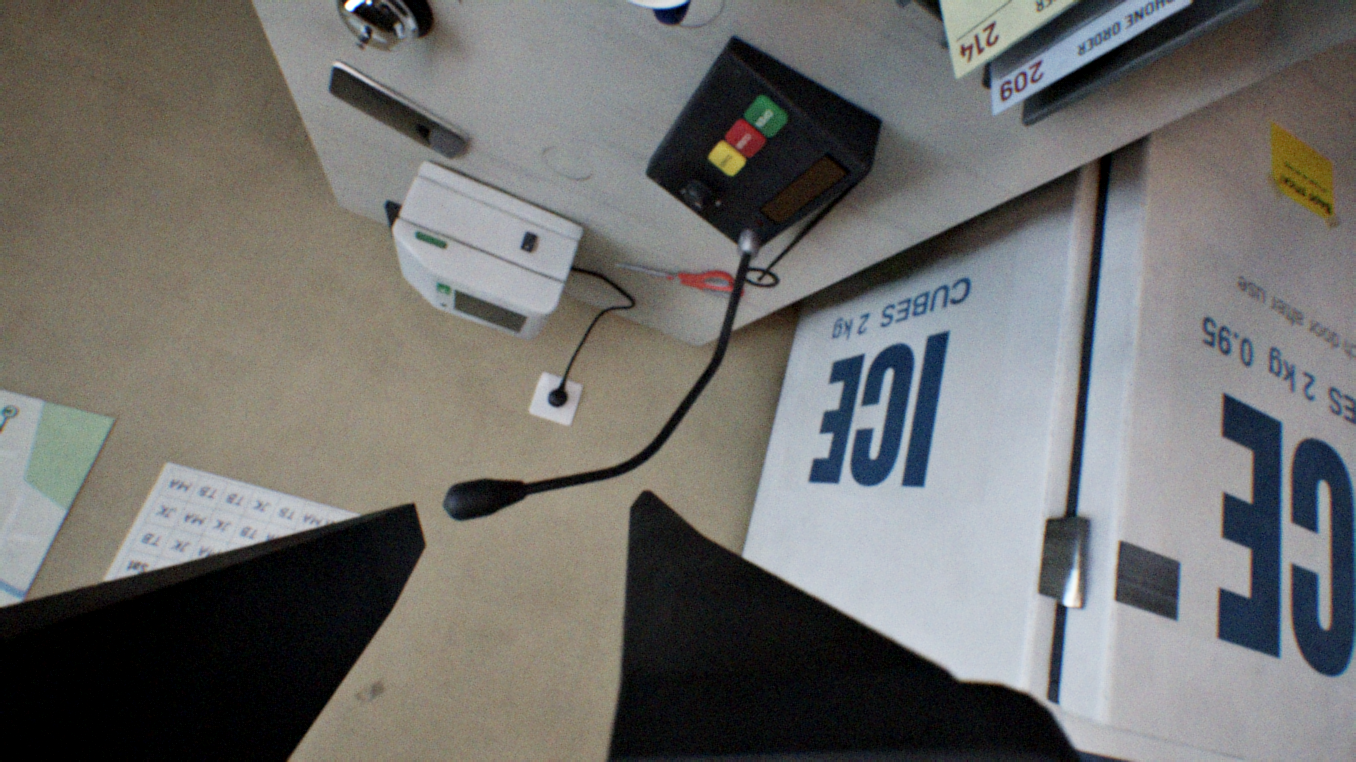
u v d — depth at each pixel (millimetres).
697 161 601
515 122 672
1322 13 346
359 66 650
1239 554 659
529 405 1156
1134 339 654
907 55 449
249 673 80
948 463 798
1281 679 653
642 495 109
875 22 430
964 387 818
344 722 973
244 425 986
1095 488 633
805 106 487
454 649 1046
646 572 63
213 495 955
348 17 514
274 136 1067
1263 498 690
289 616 86
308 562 90
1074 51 334
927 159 549
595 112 616
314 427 1021
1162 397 653
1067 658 600
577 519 1156
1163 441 643
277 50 664
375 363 1070
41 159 944
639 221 817
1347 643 706
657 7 351
